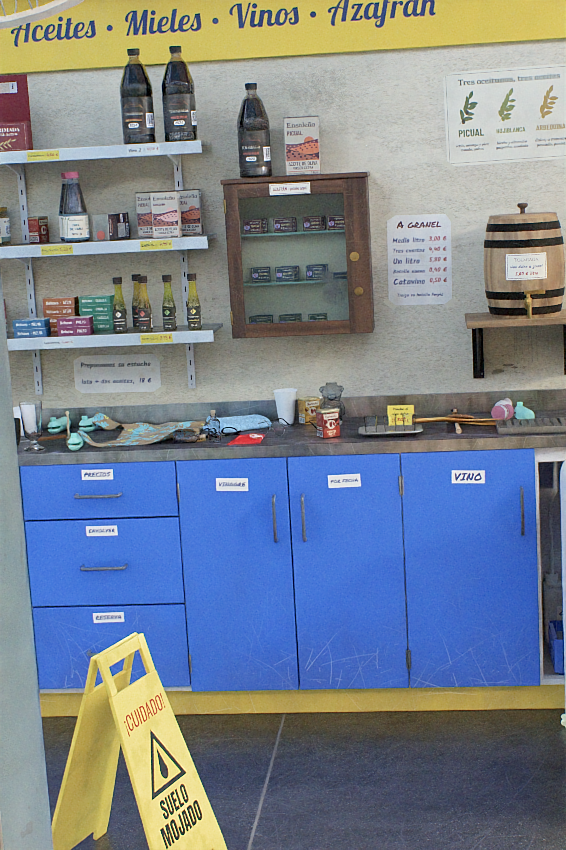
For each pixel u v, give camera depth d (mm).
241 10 4675
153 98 4775
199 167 4800
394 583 4503
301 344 4872
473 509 4437
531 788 4027
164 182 4820
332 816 3921
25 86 4671
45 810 1423
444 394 4836
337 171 4758
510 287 4501
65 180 4852
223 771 4257
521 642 4497
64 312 4830
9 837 1373
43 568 4608
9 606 1355
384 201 4761
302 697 4673
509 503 4423
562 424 4426
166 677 4633
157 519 4542
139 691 3592
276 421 4885
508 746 4323
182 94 4553
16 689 1368
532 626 4485
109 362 4946
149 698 3620
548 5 4580
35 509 4576
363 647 4550
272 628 4569
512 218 4479
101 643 4634
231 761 4326
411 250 4779
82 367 4959
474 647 4515
